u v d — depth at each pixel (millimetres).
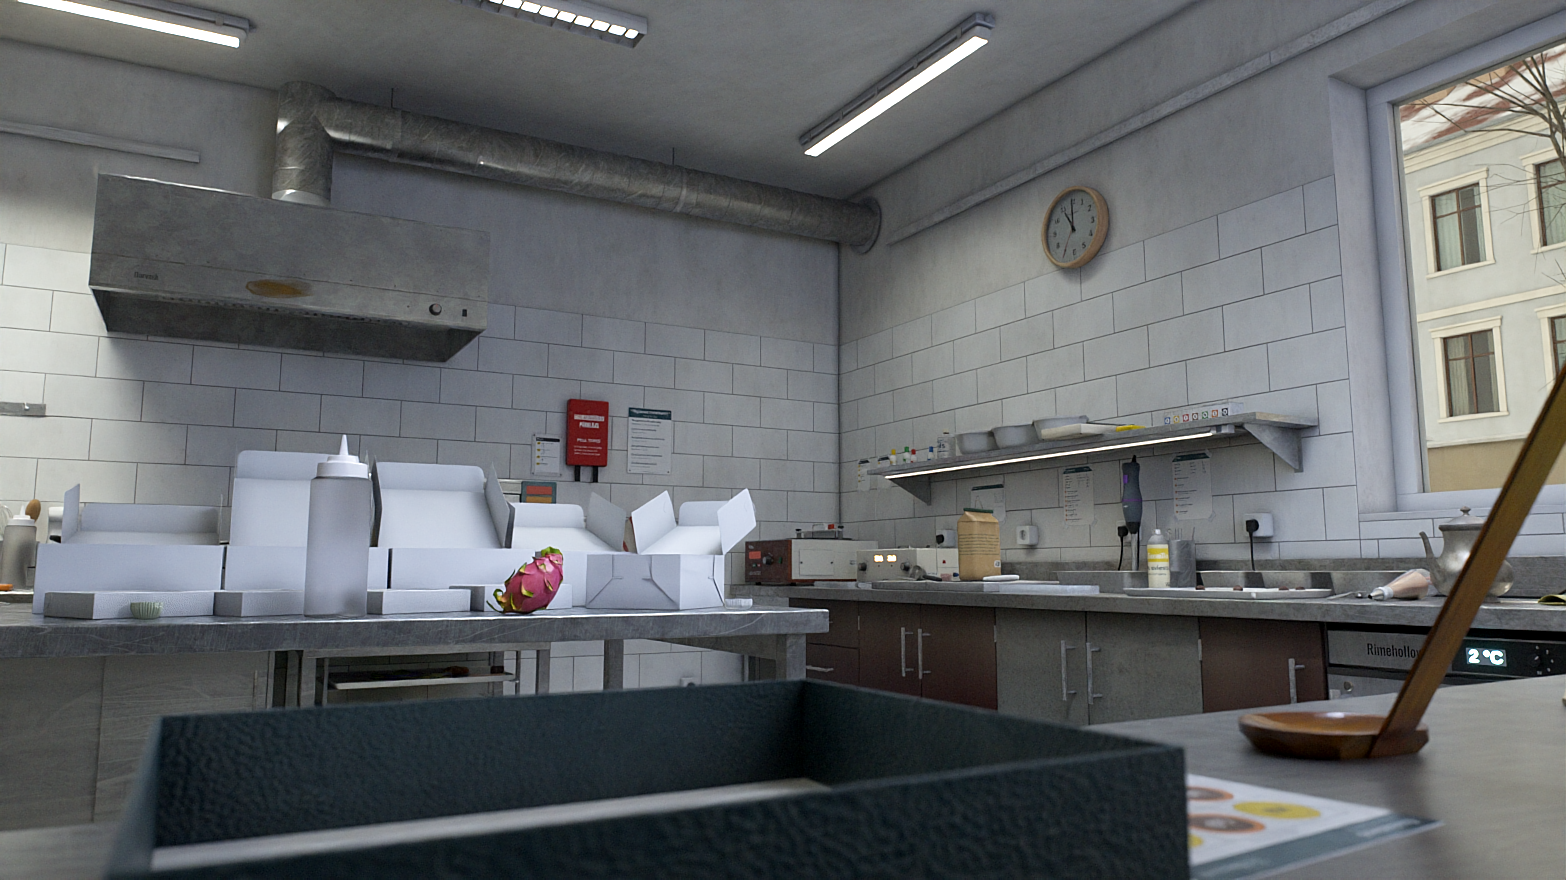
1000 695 3079
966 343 4379
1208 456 3283
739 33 3652
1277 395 3083
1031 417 4005
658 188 4494
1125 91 3689
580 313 4614
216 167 3952
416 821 280
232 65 3869
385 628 1463
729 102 4195
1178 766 210
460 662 4193
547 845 147
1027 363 4044
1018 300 4111
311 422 4017
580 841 149
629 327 4719
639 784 312
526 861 145
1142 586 3040
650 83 4029
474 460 4310
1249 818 288
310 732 269
